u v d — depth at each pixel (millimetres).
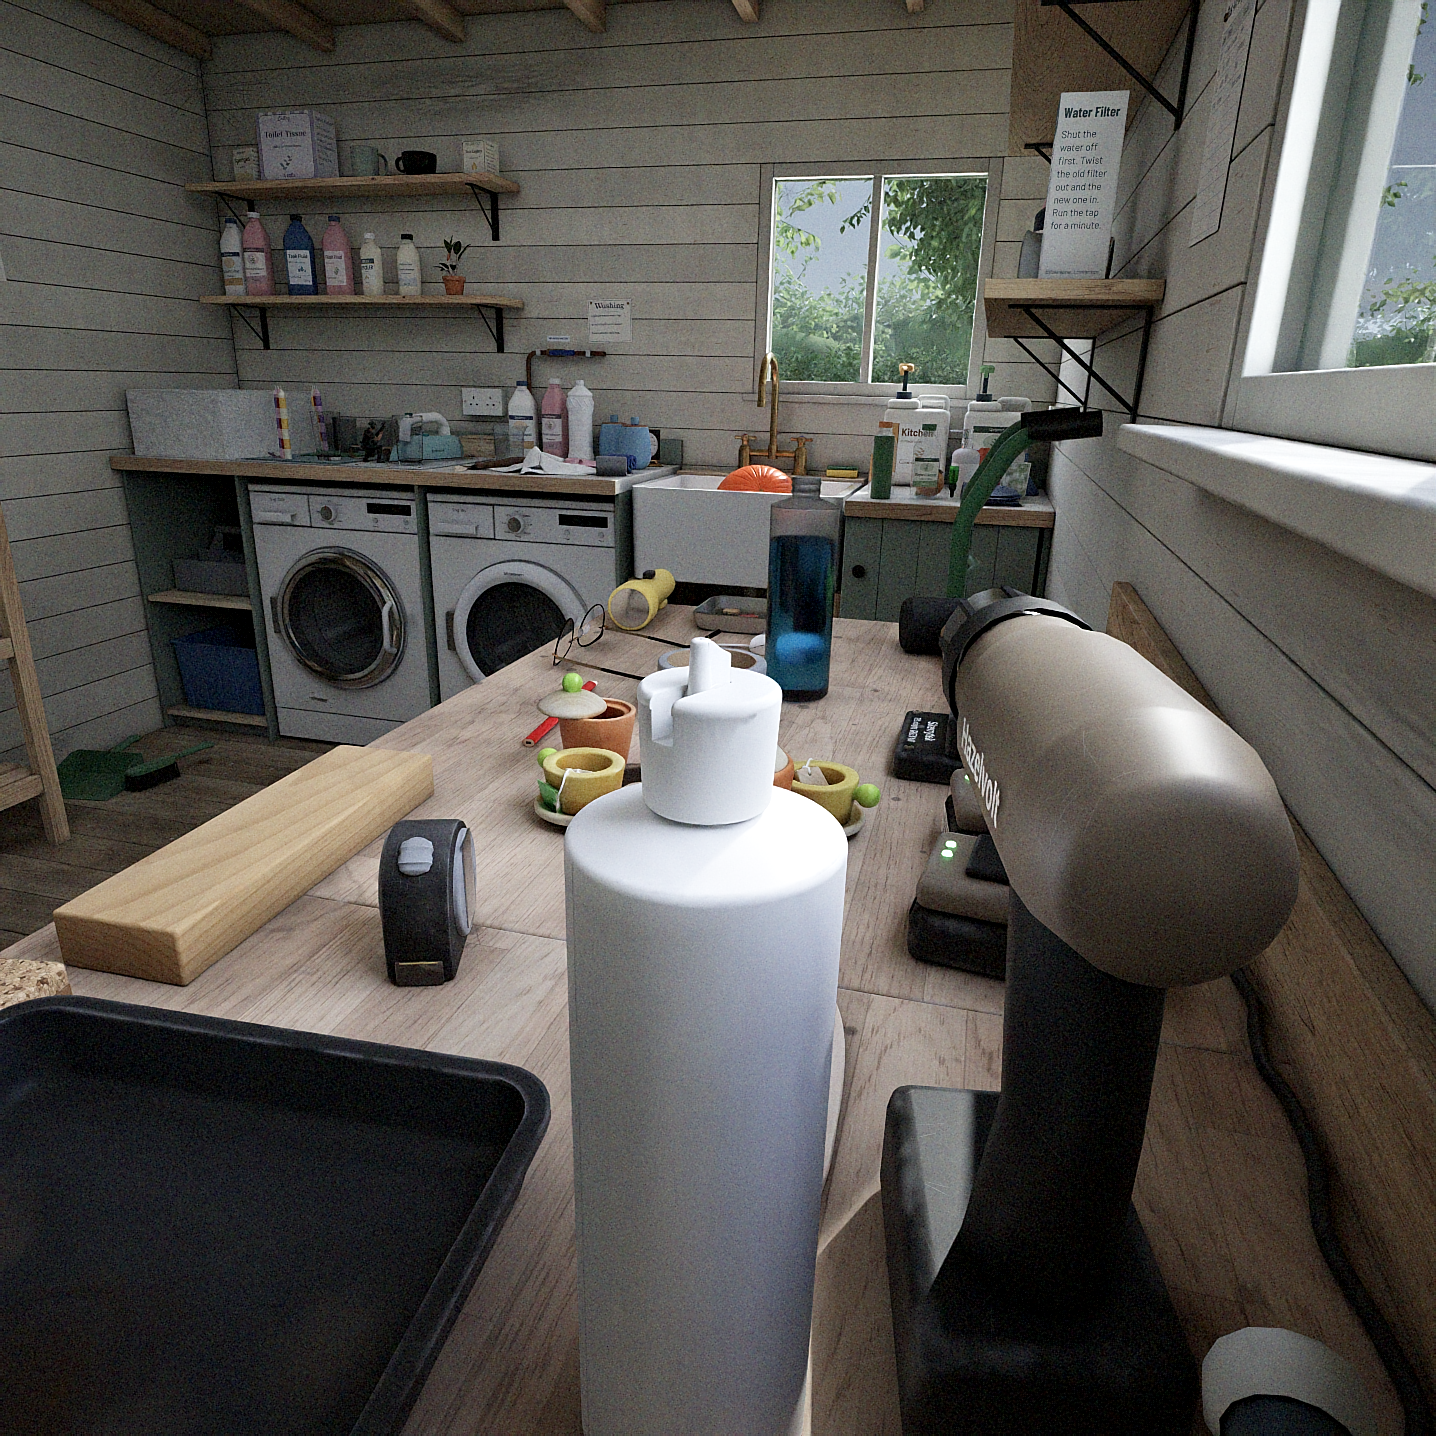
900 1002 461
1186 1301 311
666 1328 223
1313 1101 393
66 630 2999
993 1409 245
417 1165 354
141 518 3202
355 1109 367
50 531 2909
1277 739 552
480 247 3191
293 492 3016
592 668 956
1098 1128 229
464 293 3253
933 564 2534
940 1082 408
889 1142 325
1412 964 366
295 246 3209
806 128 2837
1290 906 186
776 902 189
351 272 3255
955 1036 438
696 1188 208
